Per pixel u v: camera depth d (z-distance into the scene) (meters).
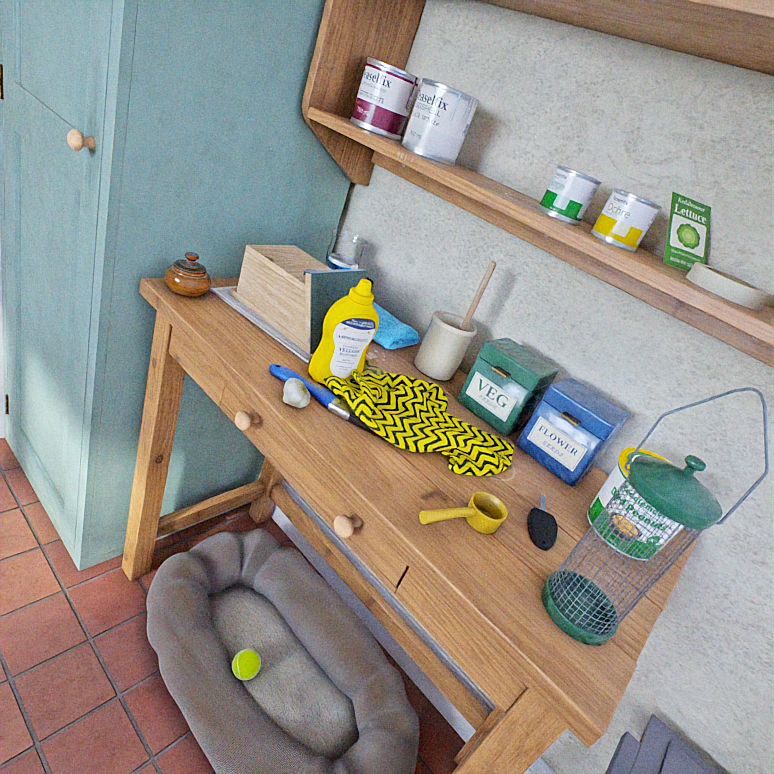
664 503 0.503
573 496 0.856
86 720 1.083
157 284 0.985
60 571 1.329
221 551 1.365
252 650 1.211
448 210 1.117
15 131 1.123
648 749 0.900
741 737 0.908
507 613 0.595
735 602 0.879
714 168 0.800
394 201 1.207
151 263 1.006
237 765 1.031
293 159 1.103
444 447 0.811
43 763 1.004
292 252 1.035
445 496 0.739
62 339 1.150
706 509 0.505
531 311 1.032
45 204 1.084
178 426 1.306
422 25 1.085
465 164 1.073
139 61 0.803
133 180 0.896
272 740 1.076
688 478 0.523
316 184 1.185
